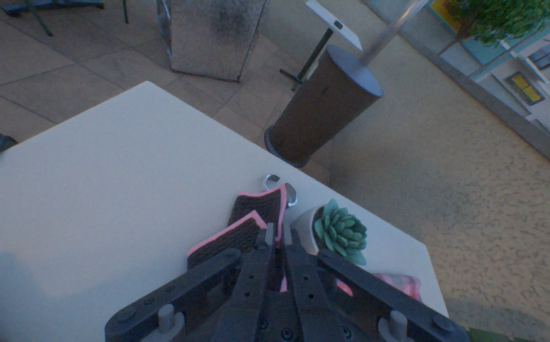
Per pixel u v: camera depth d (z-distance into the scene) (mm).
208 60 1338
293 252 99
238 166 268
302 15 2327
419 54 1368
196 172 231
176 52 1201
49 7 1067
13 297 121
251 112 1527
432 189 771
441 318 57
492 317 470
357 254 188
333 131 1086
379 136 1281
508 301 461
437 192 747
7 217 138
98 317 133
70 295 132
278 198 215
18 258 130
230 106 1437
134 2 1551
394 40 1897
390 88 1481
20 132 726
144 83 266
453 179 719
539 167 533
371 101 906
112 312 138
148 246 169
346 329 56
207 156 252
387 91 1498
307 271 76
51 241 142
